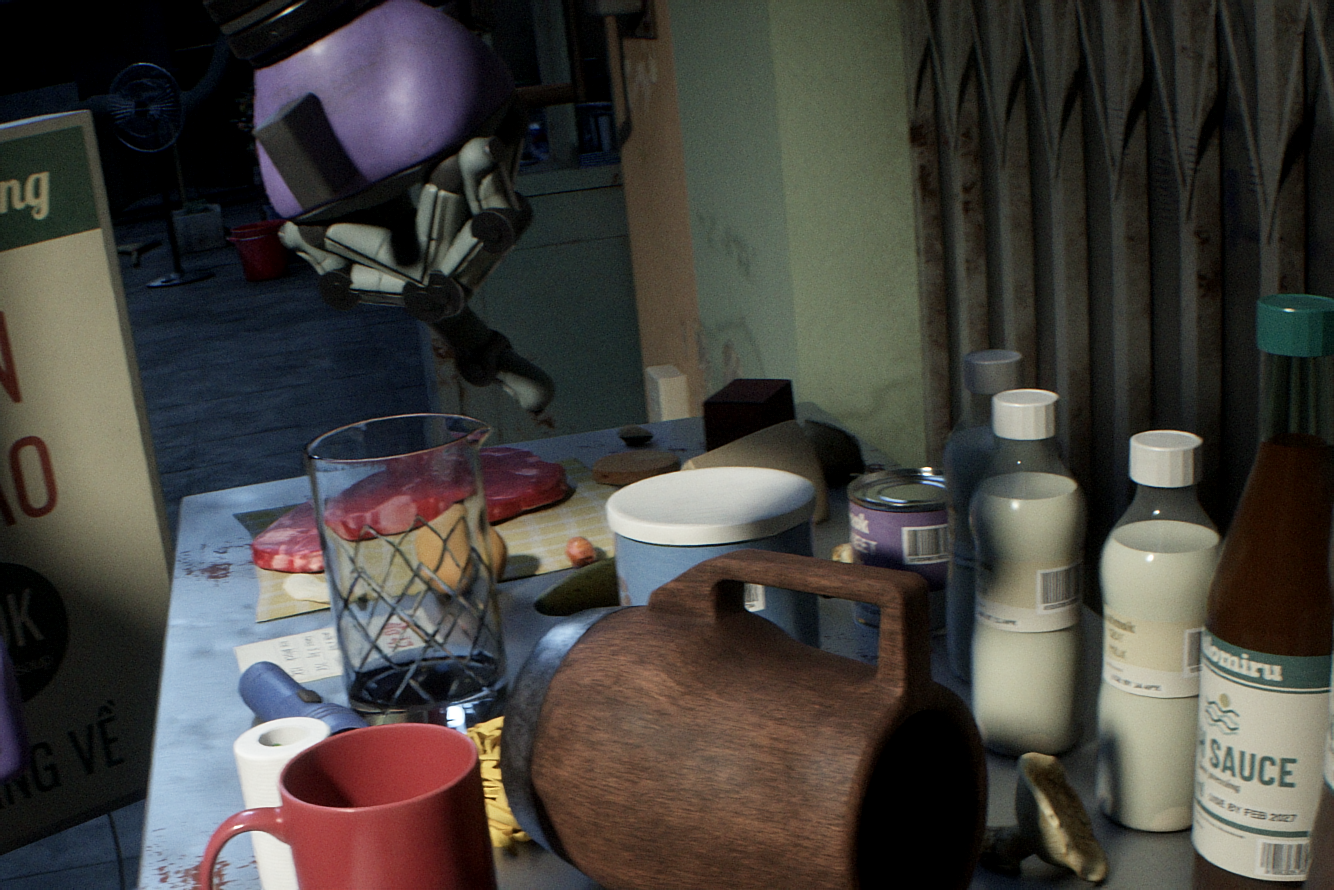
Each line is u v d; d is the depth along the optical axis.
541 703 0.729
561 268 2.367
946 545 0.990
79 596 1.966
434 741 0.737
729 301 1.848
